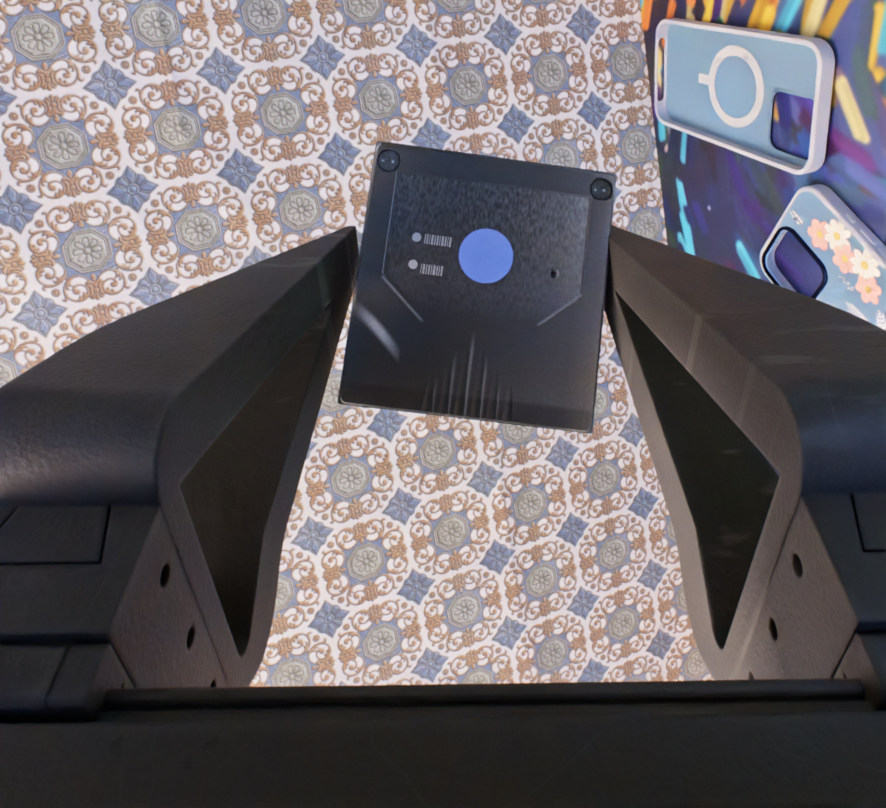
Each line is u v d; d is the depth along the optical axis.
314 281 0.117
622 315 0.126
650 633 0.626
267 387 0.116
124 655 0.063
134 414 0.071
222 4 0.469
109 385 0.075
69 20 0.442
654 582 0.622
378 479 0.533
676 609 0.632
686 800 0.051
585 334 0.128
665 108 0.558
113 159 0.457
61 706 0.057
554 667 0.597
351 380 0.124
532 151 0.550
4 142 0.437
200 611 0.080
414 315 0.127
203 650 0.081
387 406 0.124
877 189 0.388
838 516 0.068
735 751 0.053
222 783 0.052
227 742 0.054
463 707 0.059
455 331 0.127
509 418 0.125
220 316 0.094
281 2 0.481
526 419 0.126
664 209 0.590
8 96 0.435
